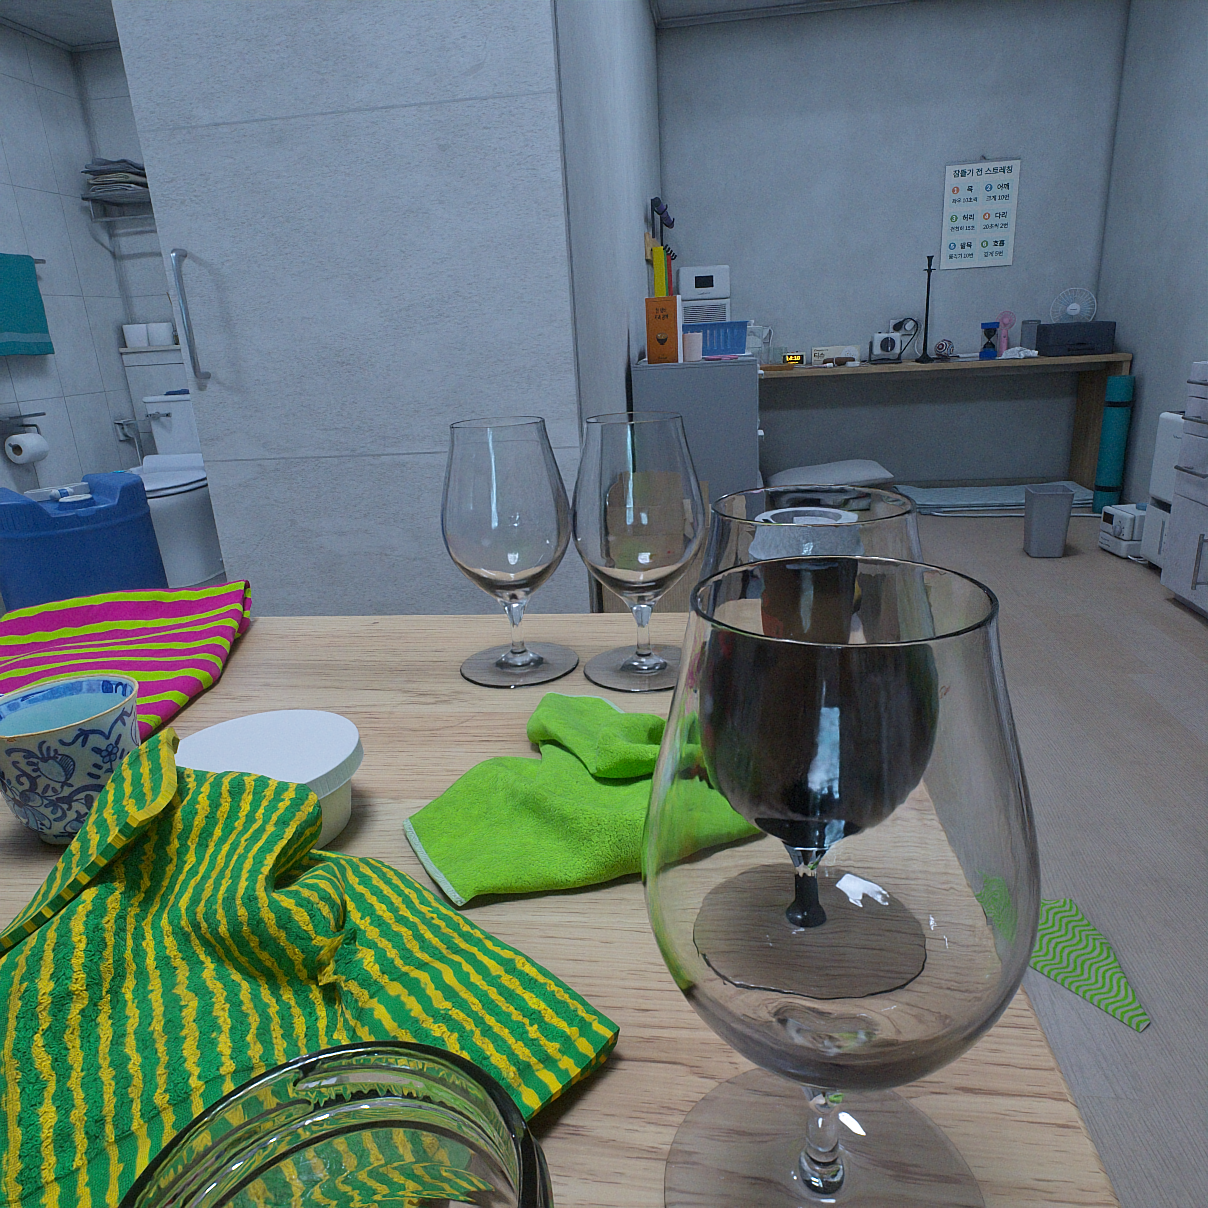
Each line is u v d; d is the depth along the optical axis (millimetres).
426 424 1946
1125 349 3949
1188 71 3385
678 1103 275
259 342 1939
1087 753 1897
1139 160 3794
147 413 3824
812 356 4340
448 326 1871
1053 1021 1200
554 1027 291
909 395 4515
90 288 3741
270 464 2027
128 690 465
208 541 3755
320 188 1818
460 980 303
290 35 1734
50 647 701
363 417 1961
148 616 739
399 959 305
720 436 2774
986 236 4231
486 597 2059
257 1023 285
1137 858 1535
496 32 1682
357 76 1741
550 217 1775
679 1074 286
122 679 470
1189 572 2635
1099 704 2121
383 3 1693
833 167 4233
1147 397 3747
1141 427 3805
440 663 655
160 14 1754
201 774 390
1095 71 3968
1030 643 2522
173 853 331
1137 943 1335
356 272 1862
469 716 562
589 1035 288
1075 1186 242
